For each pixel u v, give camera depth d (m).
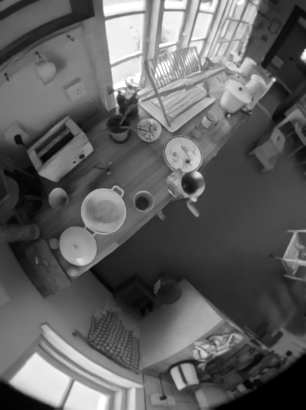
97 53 0.442
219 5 0.483
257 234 1.360
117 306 0.932
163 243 1.369
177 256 1.326
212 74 0.546
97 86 0.641
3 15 0.093
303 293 0.875
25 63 0.303
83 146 0.613
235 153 1.673
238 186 1.543
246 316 0.988
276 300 0.987
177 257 1.323
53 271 0.543
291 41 1.302
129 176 0.702
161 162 0.724
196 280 1.237
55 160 0.532
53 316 0.437
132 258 1.322
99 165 0.716
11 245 0.575
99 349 0.375
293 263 0.970
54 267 0.550
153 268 1.291
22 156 0.625
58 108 0.592
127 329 0.741
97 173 0.704
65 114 0.654
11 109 0.404
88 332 0.469
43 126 0.603
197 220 1.435
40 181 0.666
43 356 0.205
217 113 0.832
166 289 1.139
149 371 0.329
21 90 0.381
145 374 0.307
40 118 0.555
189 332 0.539
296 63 1.680
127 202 0.666
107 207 0.652
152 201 0.568
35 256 0.559
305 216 1.377
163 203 0.666
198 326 0.548
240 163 1.633
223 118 0.822
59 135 0.559
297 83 1.917
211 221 1.429
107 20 0.389
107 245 0.608
